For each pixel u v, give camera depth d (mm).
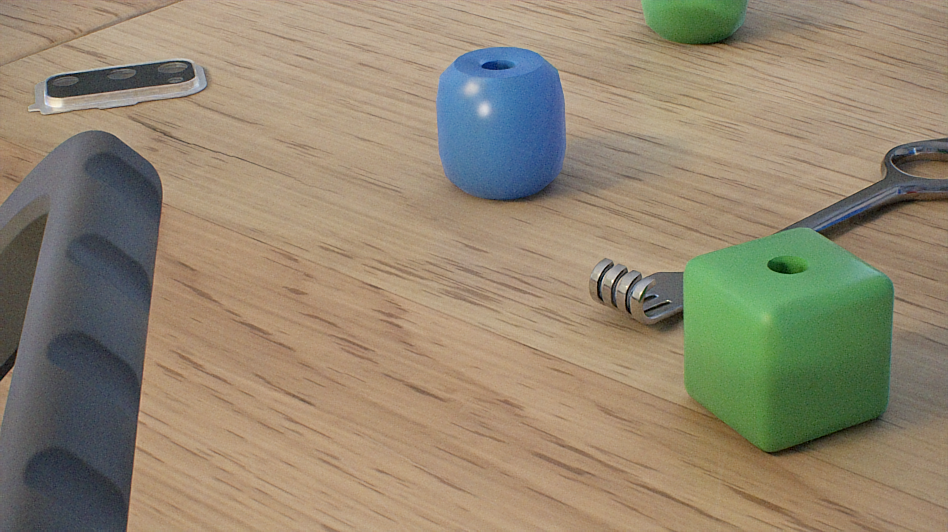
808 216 415
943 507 327
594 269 386
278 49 525
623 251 414
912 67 495
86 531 136
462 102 428
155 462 350
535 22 534
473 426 357
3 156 472
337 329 390
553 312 392
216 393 371
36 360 153
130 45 534
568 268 408
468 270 409
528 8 543
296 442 354
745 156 452
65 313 159
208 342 388
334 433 357
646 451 347
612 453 347
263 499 339
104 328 160
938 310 386
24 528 132
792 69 497
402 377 373
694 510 330
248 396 369
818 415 343
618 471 342
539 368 374
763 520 327
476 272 409
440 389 368
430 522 331
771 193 435
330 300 401
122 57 526
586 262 410
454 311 394
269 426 360
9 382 377
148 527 333
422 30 532
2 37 545
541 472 343
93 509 141
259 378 375
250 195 446
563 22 533
